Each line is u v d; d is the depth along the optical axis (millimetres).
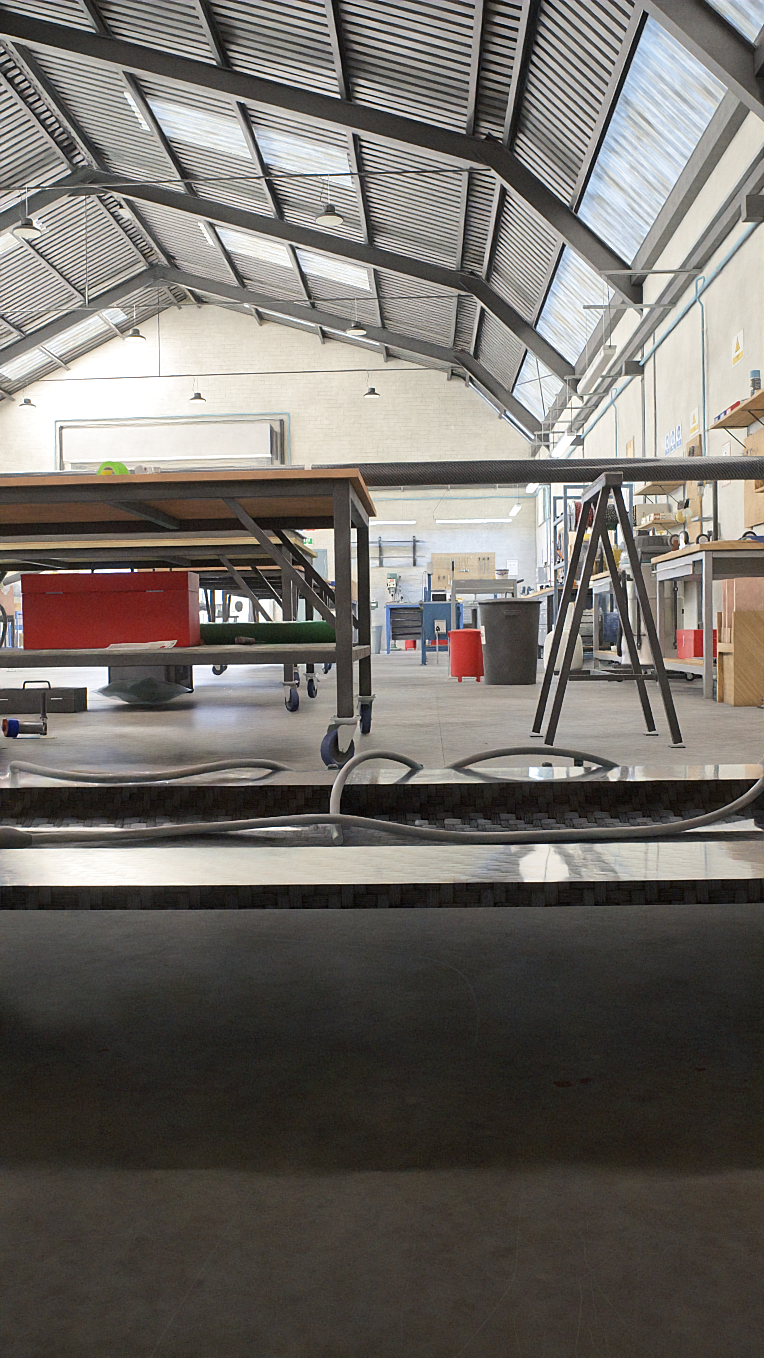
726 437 8223
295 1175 222
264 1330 171
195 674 11460
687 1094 257
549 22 8882
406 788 431
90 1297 180
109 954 380
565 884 261
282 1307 177
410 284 17469
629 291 11297
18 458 23139
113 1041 298
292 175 11388
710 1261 188
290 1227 202
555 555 12501
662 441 10468
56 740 4523
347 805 430
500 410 21958
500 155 11294
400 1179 220
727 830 408
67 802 434
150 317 22940
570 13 8526
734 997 325
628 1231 198
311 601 3438
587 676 3898
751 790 417
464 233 14504
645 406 11244
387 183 13605
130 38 11623
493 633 8334
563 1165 224
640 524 10178
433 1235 199
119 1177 222
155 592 3951
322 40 10485
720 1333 168
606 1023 306
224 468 4132
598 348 13878
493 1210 207
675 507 9975
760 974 345
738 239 7601
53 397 23052
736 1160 224
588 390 9920
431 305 18309
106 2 10966
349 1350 166
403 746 4094
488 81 10340
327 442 22844
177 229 18265
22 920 426
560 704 3901
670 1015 311
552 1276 185
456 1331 170
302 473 3382
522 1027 304
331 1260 191
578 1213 205
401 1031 303
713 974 347
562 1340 167
